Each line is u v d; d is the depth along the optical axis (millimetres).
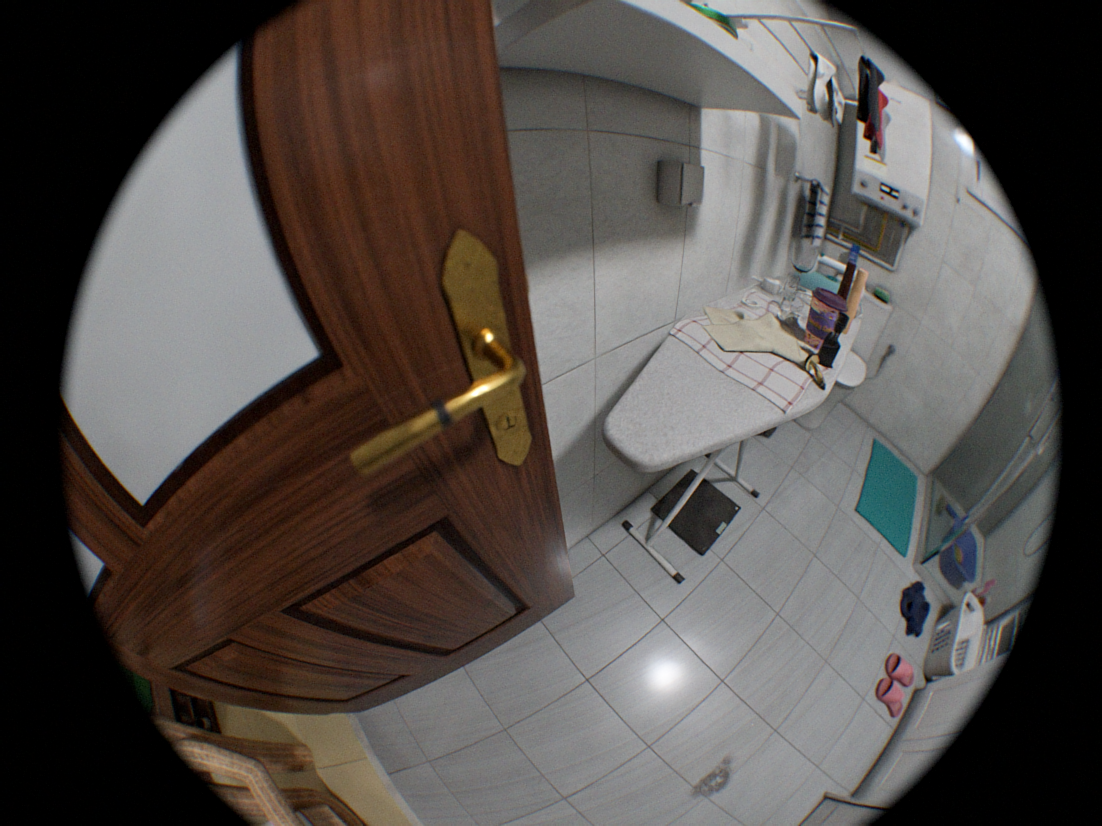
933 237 489
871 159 479
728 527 1108
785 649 725
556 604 901
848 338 514
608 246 435
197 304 85
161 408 85
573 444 707
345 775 418
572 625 924
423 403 228
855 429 1355
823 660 640
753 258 729
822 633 716
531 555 526
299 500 193
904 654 468
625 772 534
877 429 1309
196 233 61
